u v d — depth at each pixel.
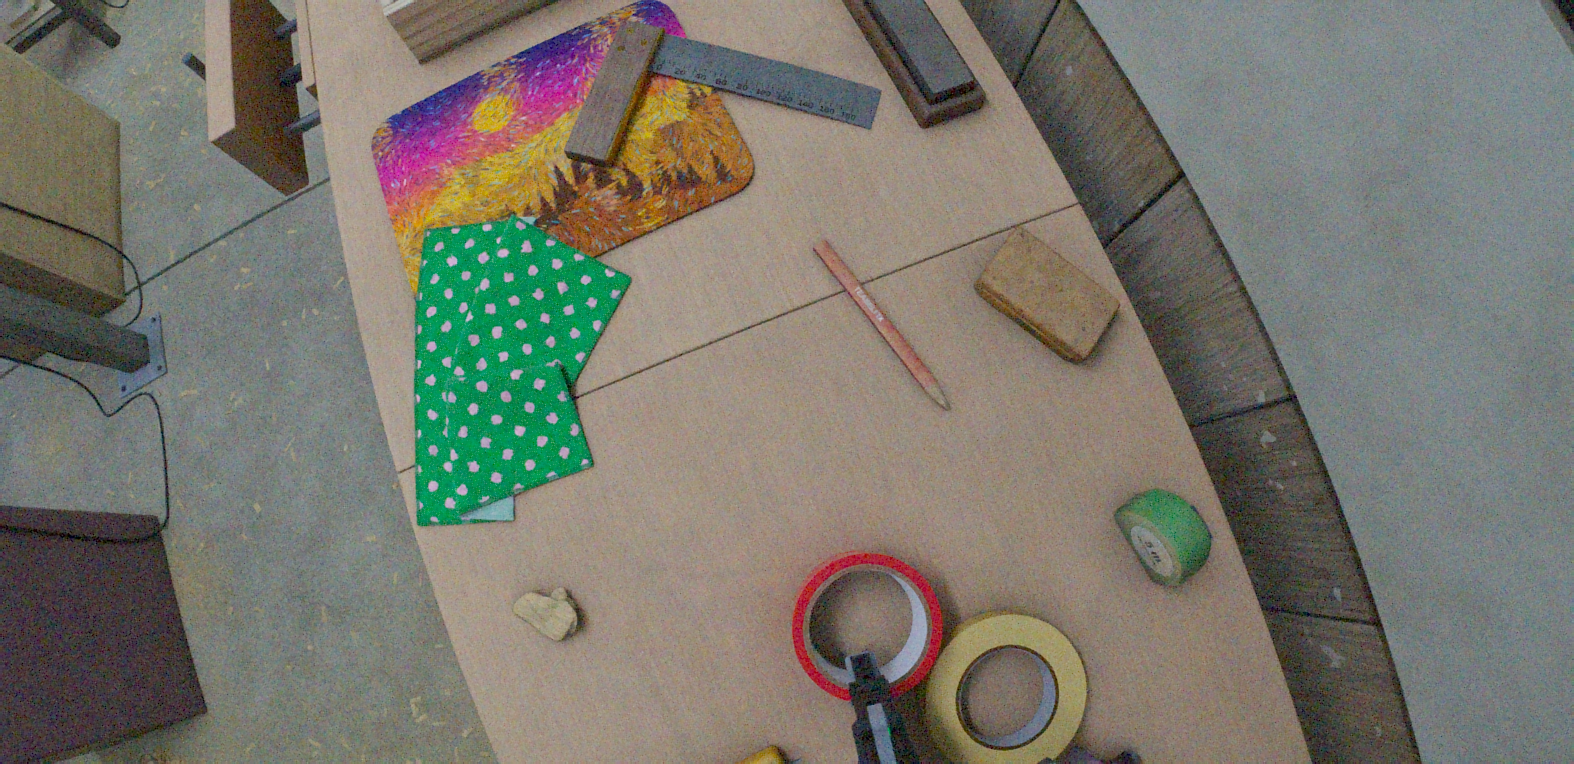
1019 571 0.542
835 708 0.522
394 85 0.619
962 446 0.560
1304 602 0.529
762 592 0.538
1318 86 0.329
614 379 0.568
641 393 0.565
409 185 0.594
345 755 1.292
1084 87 0.577
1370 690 0.466
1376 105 0.297
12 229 1.122
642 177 0.595
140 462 1.399
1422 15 0.248
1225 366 0.543
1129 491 0.554
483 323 0.561
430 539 0.542
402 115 0.608
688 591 0.538
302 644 1.334
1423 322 0.319
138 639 1.179
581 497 0.550
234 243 1.501
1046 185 0.602
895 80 0.610
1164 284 0.586
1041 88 0.643
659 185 0.593
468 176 0.595
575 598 0.536
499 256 0.566
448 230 0.583
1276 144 0.379
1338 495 0.432
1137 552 0.535
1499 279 0.263
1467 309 0.288
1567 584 0.261
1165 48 0.436
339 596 1.355
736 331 0.576
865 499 0.552
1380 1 0.267
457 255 0.579
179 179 1.536
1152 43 0.446
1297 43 0.329
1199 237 0.515
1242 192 0.426
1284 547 0.538
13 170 1.144
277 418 1.423
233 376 1.439
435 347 0.568
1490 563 0.312
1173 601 0.537
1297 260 0.401
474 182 0.594
